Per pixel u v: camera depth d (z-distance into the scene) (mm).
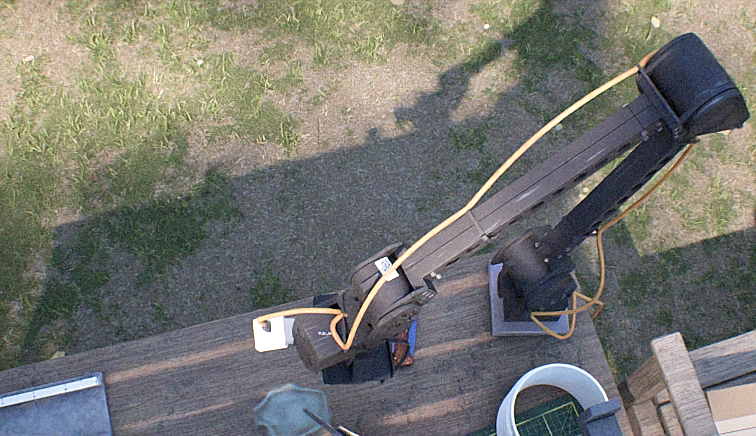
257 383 1263
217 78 2408
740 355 1696
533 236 1150
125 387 1250
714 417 1538
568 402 1267
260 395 1255
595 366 1295
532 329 1300
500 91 2445
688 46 840
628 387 1671
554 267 1130
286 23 2494
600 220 1082
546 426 1251
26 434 1203
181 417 1236
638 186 1040
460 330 1311
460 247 906
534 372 1182
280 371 1272
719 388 1665
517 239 1160
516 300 1249
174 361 1271
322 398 1258
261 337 1000
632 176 1016
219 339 1289
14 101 2363
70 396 1231
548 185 884
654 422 1654
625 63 2519
